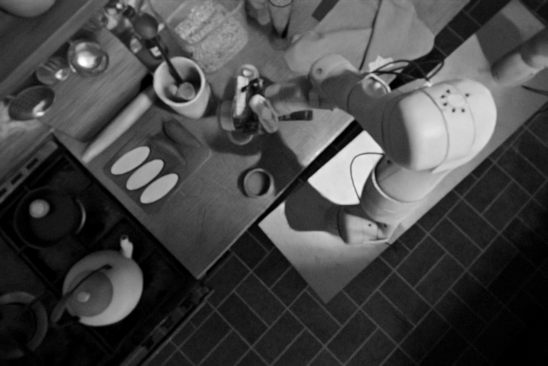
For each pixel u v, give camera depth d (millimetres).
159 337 1843
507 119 1111
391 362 1827
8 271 1035
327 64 647
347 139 1943
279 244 1075
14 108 787
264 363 1828
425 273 1871
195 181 1020
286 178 1020
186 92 834
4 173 1032
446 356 1829
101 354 1012
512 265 1874
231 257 1881
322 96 690
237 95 794
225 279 1870
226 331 1844
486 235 1889
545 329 1681
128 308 898
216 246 1001
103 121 1015
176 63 915
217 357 1832
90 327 995
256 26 1065
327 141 1030
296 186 1918
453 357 1829
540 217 1898
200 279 1046
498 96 1118
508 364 1690
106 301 851
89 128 998
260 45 1060
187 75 1002
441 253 1881
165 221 1009
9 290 1030
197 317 1852
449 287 1863
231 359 1831
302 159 1025
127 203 1014
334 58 652
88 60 843
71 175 1063
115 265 887
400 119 381
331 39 1020
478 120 373
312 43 1019
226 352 1834
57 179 1061
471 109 372
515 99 1117
